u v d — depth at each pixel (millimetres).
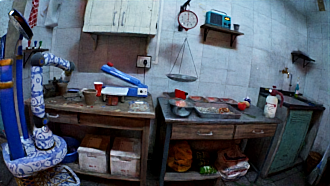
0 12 1242
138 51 1633
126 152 1380
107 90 1372
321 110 1456
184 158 1450
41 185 832
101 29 1280
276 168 1490
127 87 1562
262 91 1841
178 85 1744
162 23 1593
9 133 614
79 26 1509
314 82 1708
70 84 1630
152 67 1681
